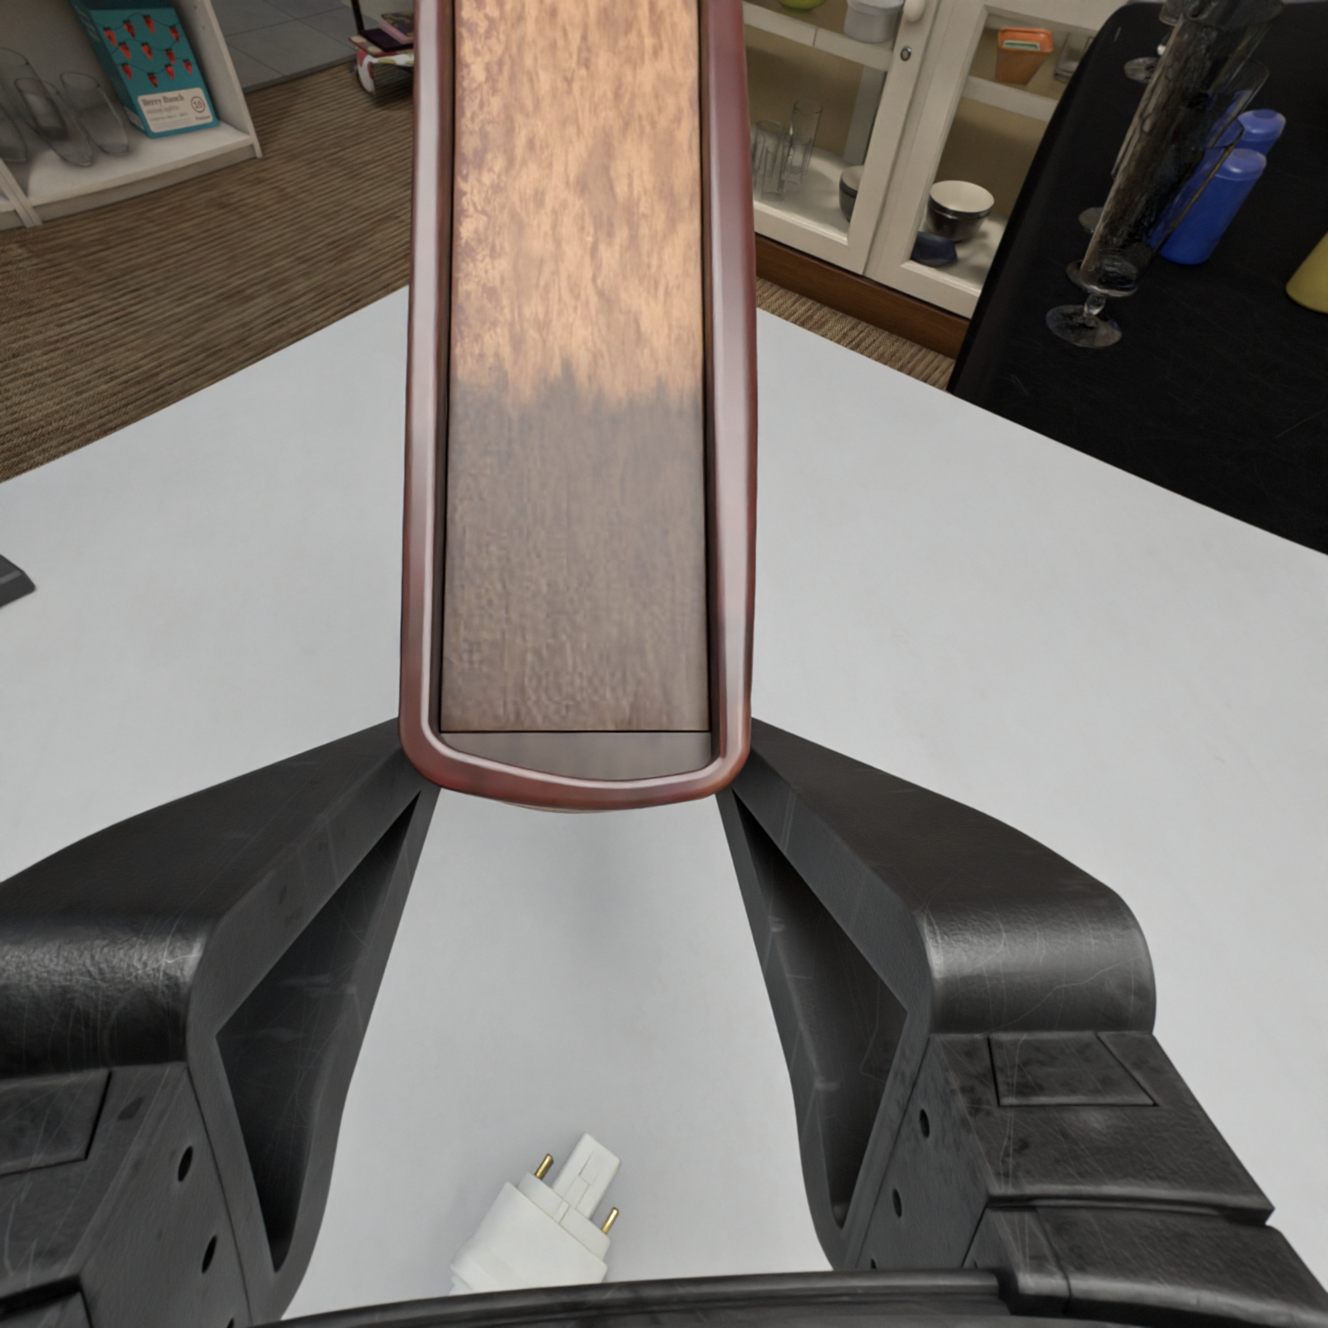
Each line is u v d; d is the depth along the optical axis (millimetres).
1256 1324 60
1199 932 329
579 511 106
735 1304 60
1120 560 449
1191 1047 303
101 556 396
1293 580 449
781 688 382
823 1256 258
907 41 1846
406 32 2711
